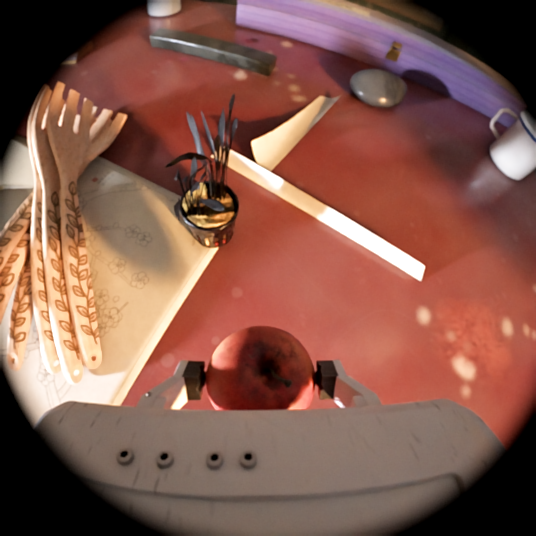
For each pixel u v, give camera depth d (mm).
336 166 343
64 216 217
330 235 302
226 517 69
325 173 336
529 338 295
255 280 268
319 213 305
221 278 263
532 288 326
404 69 453
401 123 405
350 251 298
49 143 226
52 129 220
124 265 251
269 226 294
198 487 76
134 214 273
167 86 355
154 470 80
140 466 80
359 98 399
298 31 438
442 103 457
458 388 258
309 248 291
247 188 308
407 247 313
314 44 455
